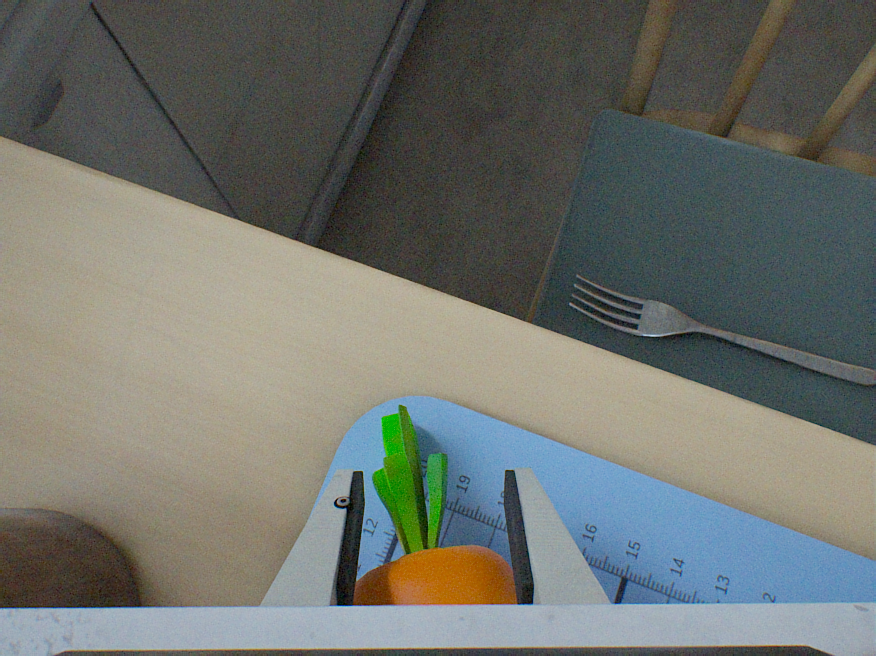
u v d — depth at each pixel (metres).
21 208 0.198
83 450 0.179
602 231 0.499
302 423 0.179
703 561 0.164
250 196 0.768
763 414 0.175
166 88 0.560
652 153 0.514
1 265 0.193
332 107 0.903
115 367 0.185
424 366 0.182
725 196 0.503
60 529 0.156
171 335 0.186
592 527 0.167
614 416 0.176
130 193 0.197
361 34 0.912
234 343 0.185
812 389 0.465
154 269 0.191
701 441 0.174
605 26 1.066
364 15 0.899
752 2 1.067
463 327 0.184
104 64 0.349
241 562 0.171
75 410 0.182
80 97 0.341
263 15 0.663
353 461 0.173
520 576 0.124
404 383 0.181
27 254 0.194
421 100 1.045
